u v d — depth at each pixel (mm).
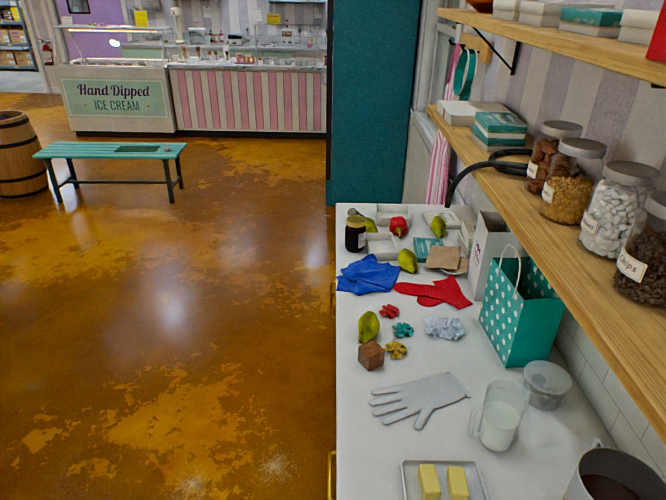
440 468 945
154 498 1801
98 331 2647
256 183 4643
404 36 3468
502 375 1184
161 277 3141
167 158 3956
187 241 3582
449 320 1311
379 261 1660
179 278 3135
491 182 1108
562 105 1286
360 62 3558
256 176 4810
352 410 1077
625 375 573
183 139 5878
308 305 2901
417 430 1032
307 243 3593
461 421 1056
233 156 5346
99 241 3553
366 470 945
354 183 4054
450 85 2263
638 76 558
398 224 1792
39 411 2151
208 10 7385
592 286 728
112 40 7646
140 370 2390
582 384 1147
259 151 5523
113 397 2232
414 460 948
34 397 2222
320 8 7350
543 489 917
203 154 5385
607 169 761
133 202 4187
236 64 5547
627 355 592
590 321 653
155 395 2248
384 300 1455
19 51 9693
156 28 5418
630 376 563
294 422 2127
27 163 4049
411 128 3710
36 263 3262
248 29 7521
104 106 5650
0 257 3322
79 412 2151
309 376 2377
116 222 3836
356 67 3576
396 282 1545
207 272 3206
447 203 1264
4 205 4077
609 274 760
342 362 1213
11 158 3949
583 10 804
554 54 1338
